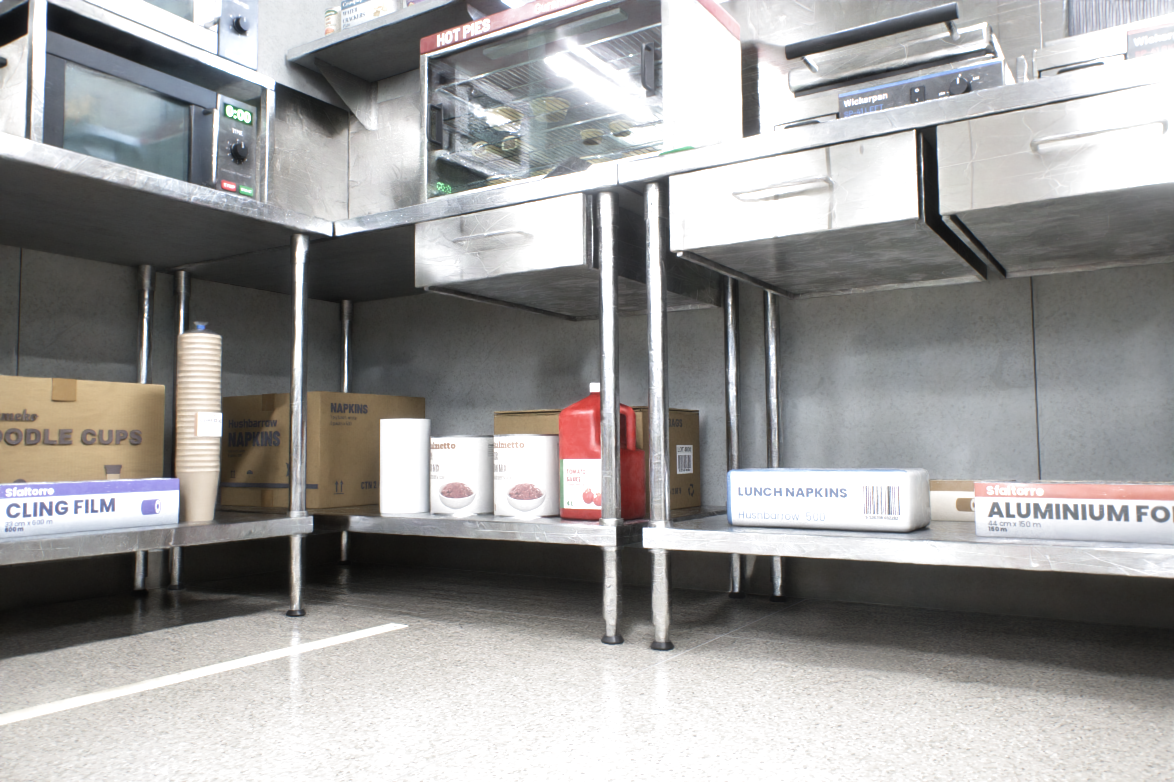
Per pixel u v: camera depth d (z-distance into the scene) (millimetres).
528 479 1933
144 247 2208
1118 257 1767
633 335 2486
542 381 2641
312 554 2914
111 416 1968
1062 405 1920
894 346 2111
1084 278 1910
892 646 1664
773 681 1423
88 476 1921
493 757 1083
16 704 1333
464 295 2096
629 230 1898
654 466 1674
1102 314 1889
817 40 1612
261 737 1168
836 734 1157
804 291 2118
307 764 1065
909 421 2085
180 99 2045
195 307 2600
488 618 1979
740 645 1684
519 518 1924
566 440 1883
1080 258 1773
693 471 2248
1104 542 1342
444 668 1529
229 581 2587
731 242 1577
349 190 3109
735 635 1775
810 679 1433
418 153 2946
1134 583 1833
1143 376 1844
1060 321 1930
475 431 2764
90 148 1879
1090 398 1893
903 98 1597
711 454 2344
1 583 2134
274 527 1974
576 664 1548
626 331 2498
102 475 1946
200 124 2084
